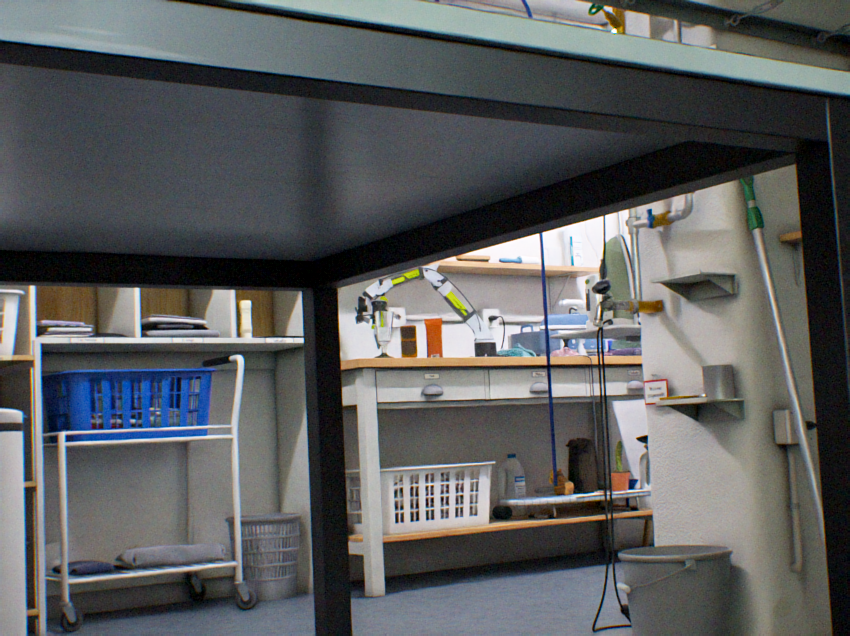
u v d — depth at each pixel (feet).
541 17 15.899
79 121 3.898
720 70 3.764
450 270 18.734
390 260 6.353
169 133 4.101
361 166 4.738
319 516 6.971
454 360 16.447
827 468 4.039
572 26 3.474
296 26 3.045
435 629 12.623
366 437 15.691
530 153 4.669
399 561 18.013
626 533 20.476
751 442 10.401
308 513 16.373
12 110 3.737
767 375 10.553
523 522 17.092
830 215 4.039
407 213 5.763
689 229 10.909
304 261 7.048
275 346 16.350
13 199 5.001
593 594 14.696
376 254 6.471
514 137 4.406
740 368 10.483
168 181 4.821
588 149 4.653
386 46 3.177
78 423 14.289
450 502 16.719
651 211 10.868
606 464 20.062
